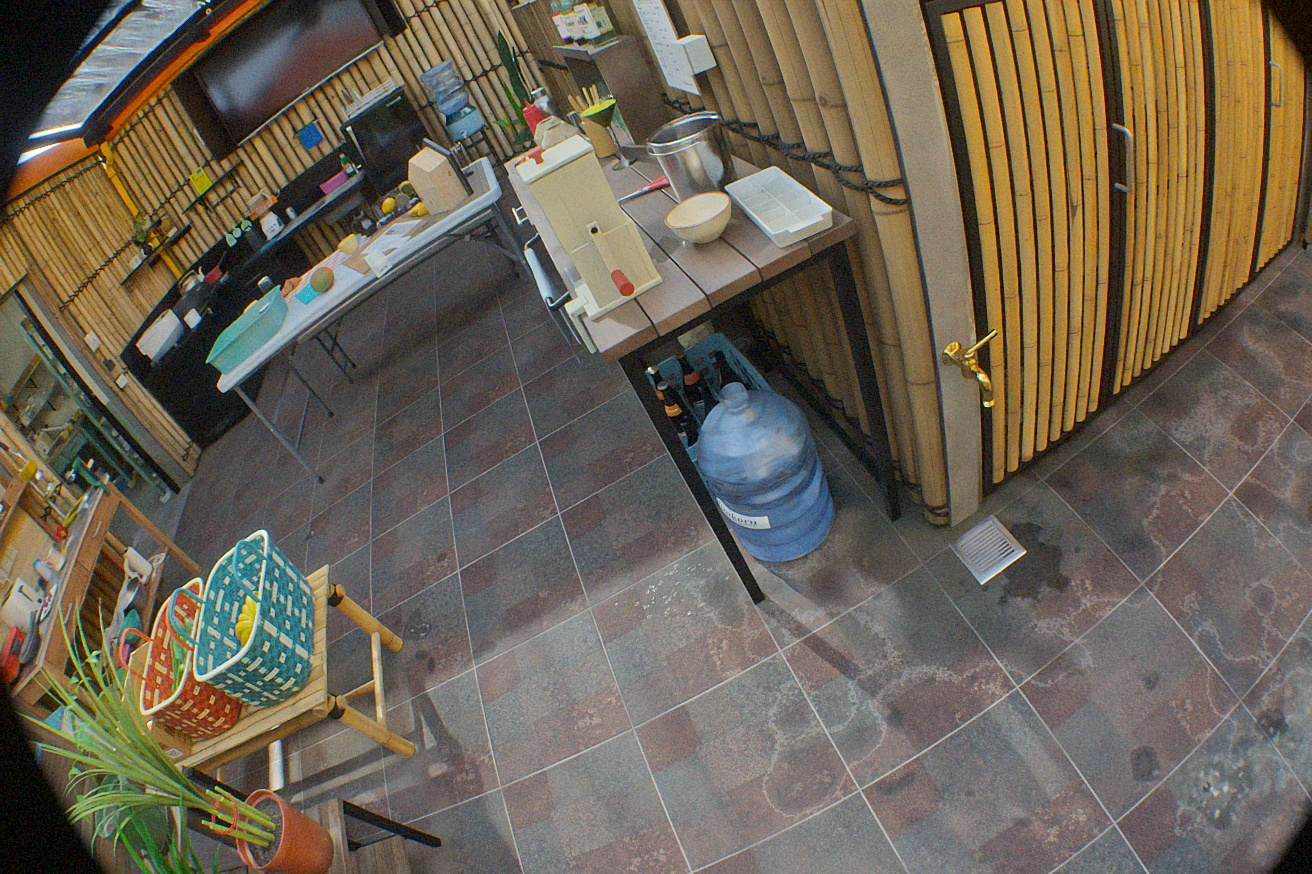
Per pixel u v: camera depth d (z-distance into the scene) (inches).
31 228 91.93
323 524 100.13
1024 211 40.02
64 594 65.54
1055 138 37.03
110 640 79.91
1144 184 42.74
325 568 65.12
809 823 45.88
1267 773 30.19
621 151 66.38
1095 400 58.03
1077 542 53.11
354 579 87.05
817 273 55.91
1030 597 51.77
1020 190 38.89
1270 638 37.30
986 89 33.25
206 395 143.27
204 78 131.50
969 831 40.37
